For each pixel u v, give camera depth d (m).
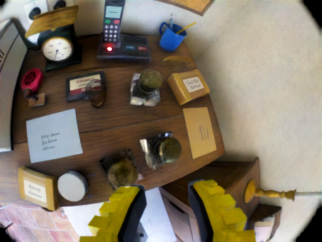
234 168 0.437
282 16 0.137
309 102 0.154
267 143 0.342
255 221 0.226
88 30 0.312
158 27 0.395
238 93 0.462
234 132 0.514
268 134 0.338
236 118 0.495
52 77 0.243
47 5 0.134
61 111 0.236
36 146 0.188
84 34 0.322
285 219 0.151
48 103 0.226
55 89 0.241
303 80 0.163
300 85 0.180
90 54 0.302
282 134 0.275
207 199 0.052
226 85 0.518
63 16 0.145
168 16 0.343
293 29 0.125
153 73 0.244
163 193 0.477
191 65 0.438
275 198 0.253
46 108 0.221
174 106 0.352
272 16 0.177
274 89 0.291
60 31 0.166
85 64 0.289
